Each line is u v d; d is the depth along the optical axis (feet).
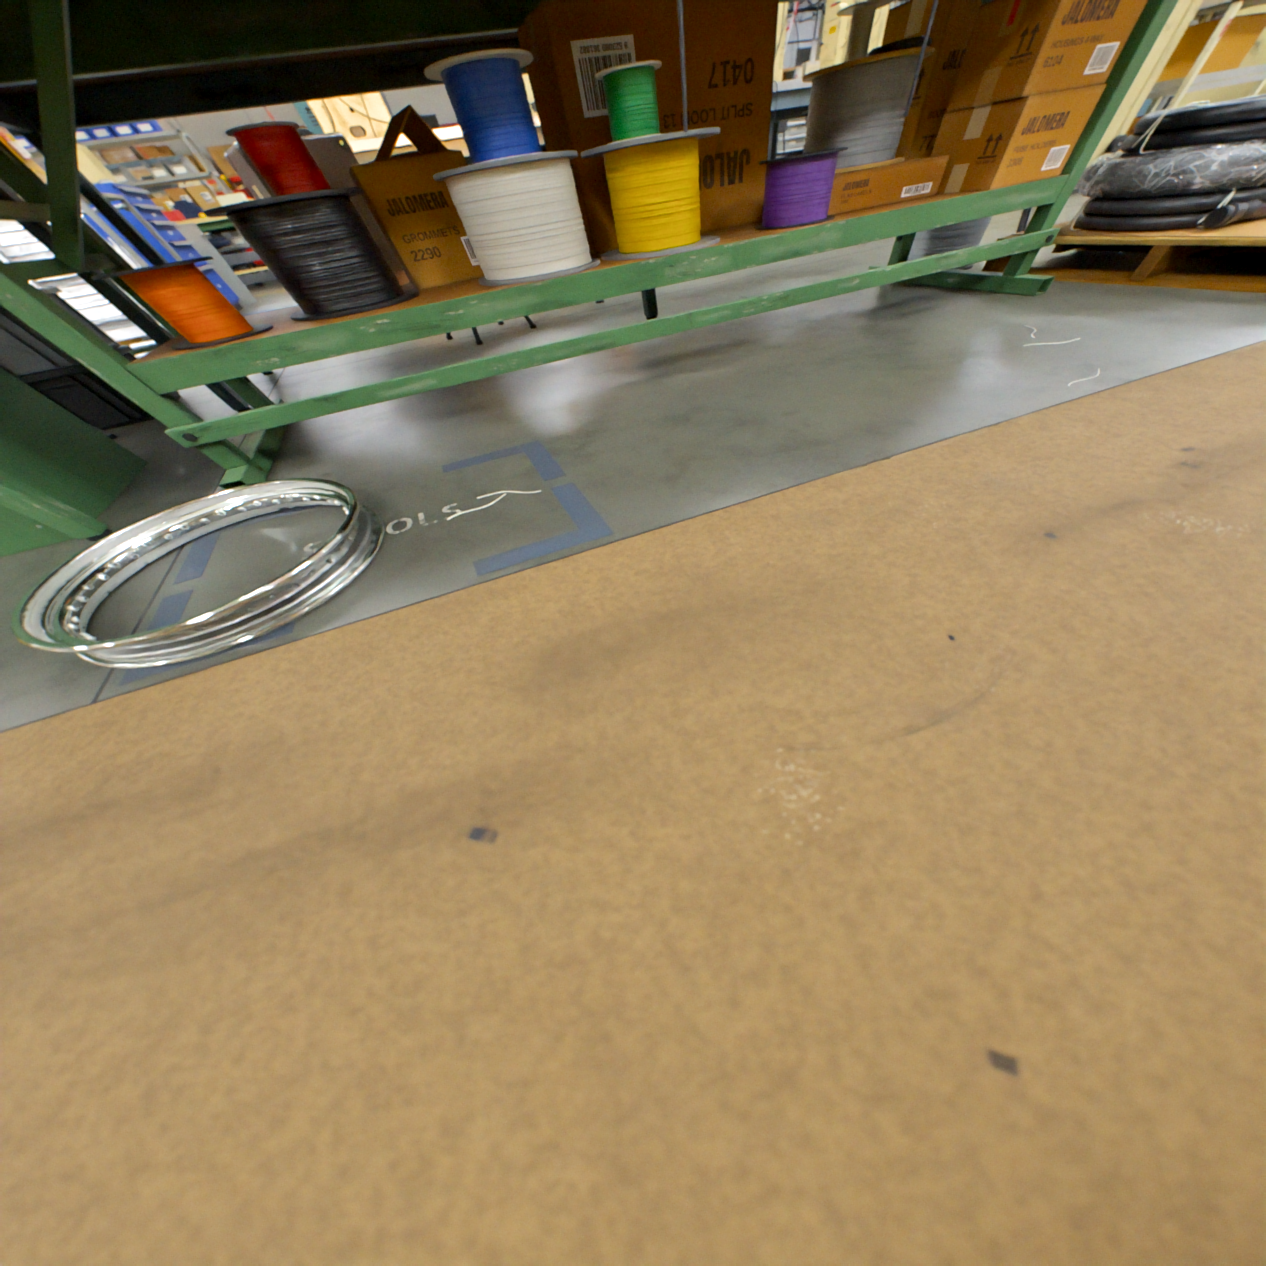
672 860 1.105
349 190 2.522
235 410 4.647
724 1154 0.766
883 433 2.605
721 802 1.191
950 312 4.155
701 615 1.702
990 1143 0.740
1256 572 1.523
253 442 3.478
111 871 1.262
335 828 1.272
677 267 3.092
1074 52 2.943
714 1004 0.905
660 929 1.007
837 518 2.040
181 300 2.496
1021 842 1.041
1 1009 1.052
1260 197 3.572
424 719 1.510
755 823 1.143
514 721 1.459
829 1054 0.835
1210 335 3.040
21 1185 0.842
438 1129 0.828
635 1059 0.862
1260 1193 0.676
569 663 1.610
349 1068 0.903
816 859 1.068
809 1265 0.680
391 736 1.476
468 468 2.970
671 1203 0.736
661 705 1.433
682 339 4.630
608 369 4.191
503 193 2.565
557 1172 0.774
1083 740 1.191
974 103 3.288
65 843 1.342
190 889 1.199
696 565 1.921
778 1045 0.852
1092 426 2.346
